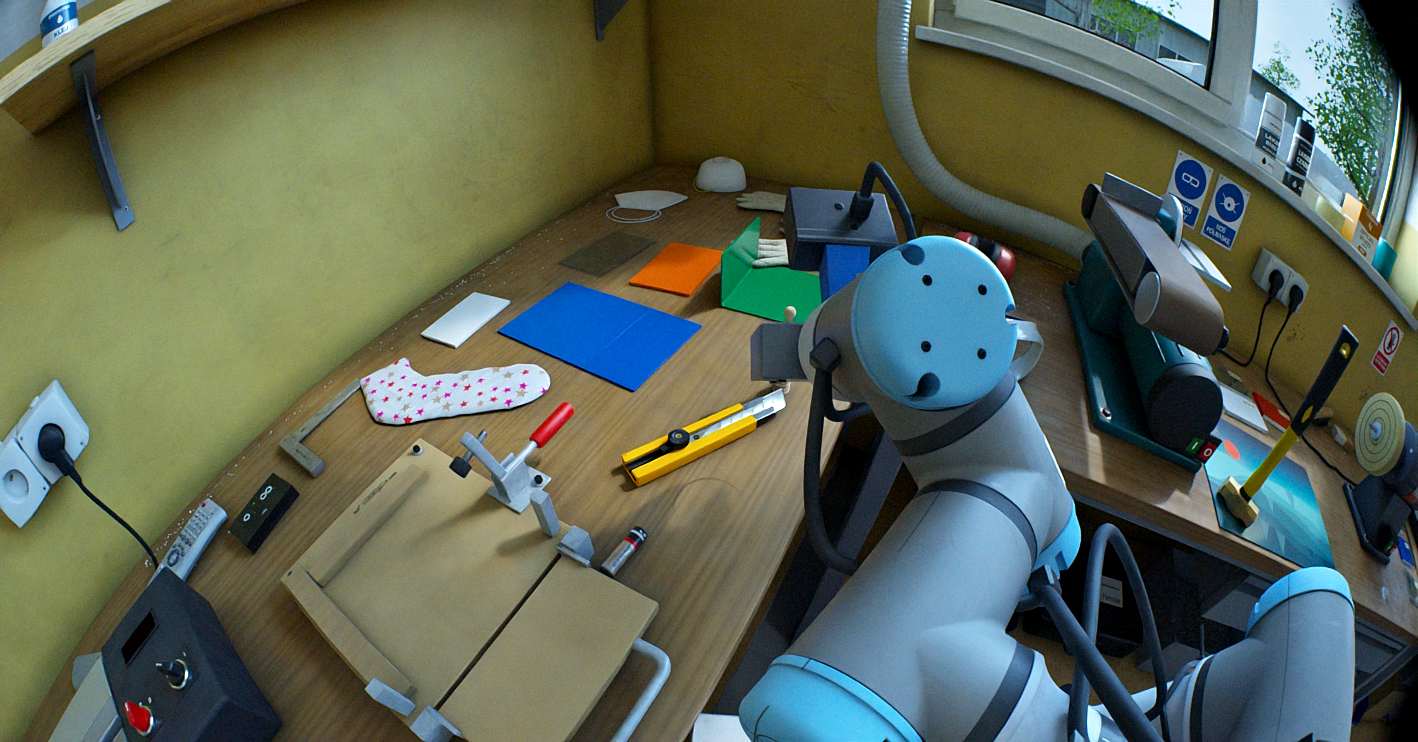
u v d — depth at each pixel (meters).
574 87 0.883
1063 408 0.528
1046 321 0.674
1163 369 0.418
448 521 0.423
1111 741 0.084
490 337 0.669
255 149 0.421
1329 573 0.064
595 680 0.321
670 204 0.988
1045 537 0.164
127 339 0.340
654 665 0.351
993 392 0.167
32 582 0.207
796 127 1.003
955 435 0.172
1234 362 0.596
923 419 0.177
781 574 1.117
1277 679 0.064
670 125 1.151
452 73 0.635
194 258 0.400
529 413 0.556
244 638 0.335
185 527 0.395
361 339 0.688
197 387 0.451
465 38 0.620
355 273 0.638
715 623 0.375
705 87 1.039
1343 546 0.231
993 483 0.163
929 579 0.139
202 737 0.195
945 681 0.112
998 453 0.166
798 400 0.557
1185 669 0.134
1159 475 0.431
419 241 0.725
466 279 0.800
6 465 0.168
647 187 1.077
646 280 0.750
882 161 0.953
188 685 0.216
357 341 0.682
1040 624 0.876
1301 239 0.383
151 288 0.355
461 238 0.801
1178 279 0.328
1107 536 0.142
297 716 0.291
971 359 0.152
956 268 0.151
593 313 0.693
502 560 0.395
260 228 0.473
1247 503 0.335
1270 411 0.473
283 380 0.578
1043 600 0.136
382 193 0.627
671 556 0.422
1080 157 0.692
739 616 0.379
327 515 0.451
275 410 0.577
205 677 0.226
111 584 0.338
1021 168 0.787
